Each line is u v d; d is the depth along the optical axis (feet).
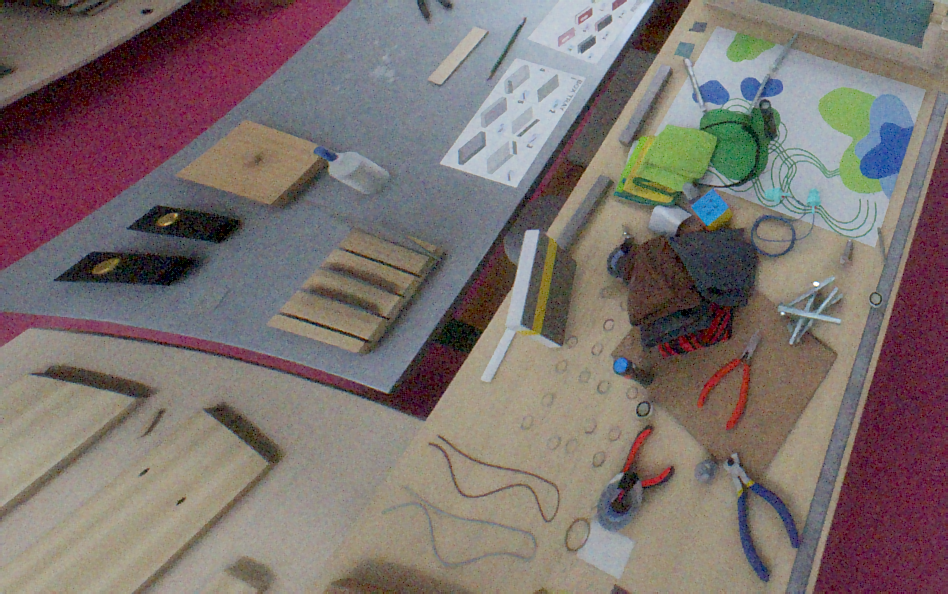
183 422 4.444
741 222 4.580
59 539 4.218
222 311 4.354
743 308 4.268
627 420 3.981
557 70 5.183
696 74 5.232
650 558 3.663
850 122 4.960
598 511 3.669
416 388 6.673
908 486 6.091
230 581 4.017
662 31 8.050
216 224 4.540
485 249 4.452
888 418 6.363
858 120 4.967
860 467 6.171
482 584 3.674
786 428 3.916
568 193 6.969
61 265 4.588
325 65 5.278
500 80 5.150
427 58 5.283
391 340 4.187
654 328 4.023
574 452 3.914
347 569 3.768
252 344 4.242
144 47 8.942
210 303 4.380
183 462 4.293
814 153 4.833
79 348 4.720
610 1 5.536
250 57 8.814
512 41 5.347
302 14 9.163
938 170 7.657
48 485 4.392
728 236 4.394
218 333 4.292
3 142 8.332
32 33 8.277
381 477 4.185
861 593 5.752
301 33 8.994
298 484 4.218
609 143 4.938
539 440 3.953
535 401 4.056
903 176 4.724
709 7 5.597
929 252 7.162
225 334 4.285
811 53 5.312
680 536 3.699
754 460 3.841
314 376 6.802
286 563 4.062
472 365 4.177
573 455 3.906
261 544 4.116
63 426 4.465
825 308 4.231
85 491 4.351
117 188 7.960
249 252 4.529
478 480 3.880
